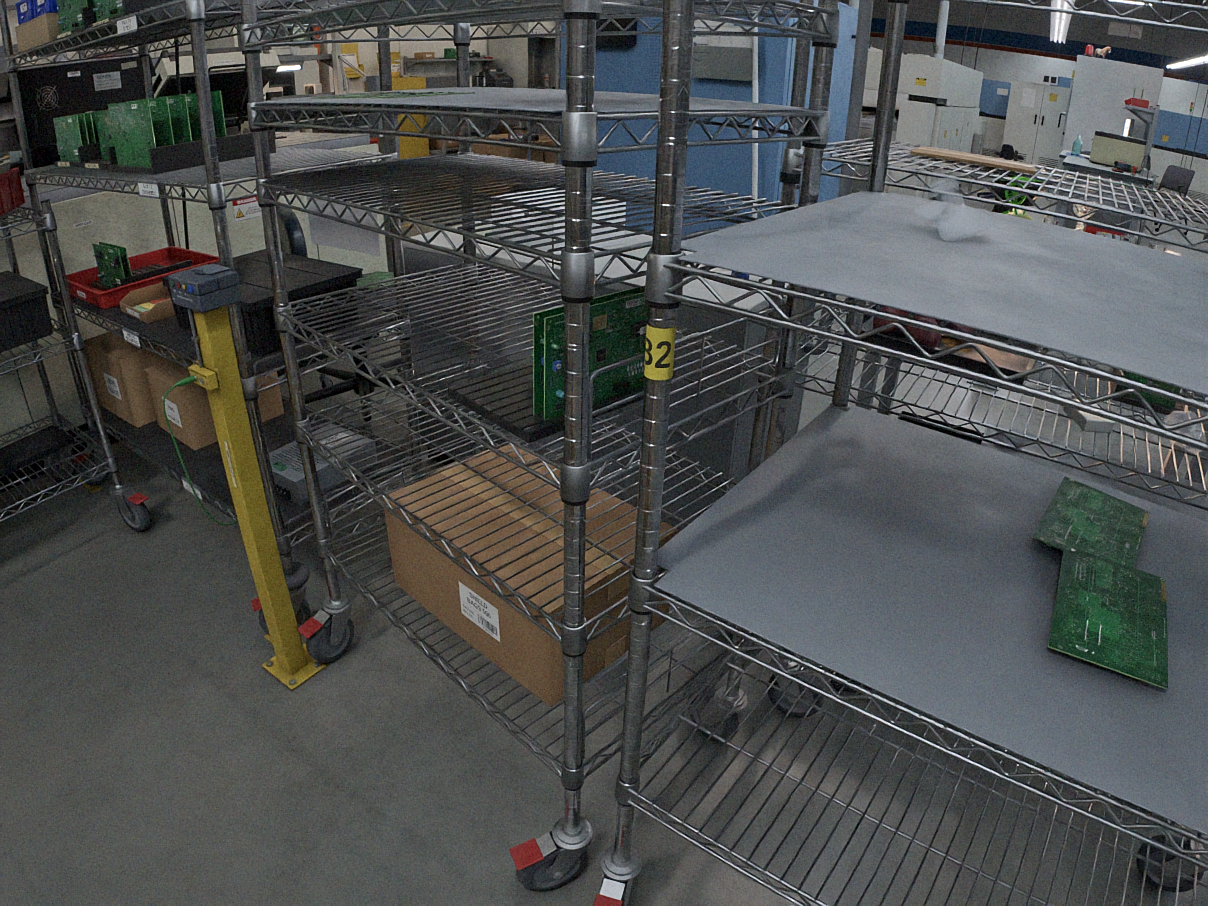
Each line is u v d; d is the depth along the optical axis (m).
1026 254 0.714
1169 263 0.758
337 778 1.364
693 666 1.664
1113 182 1.302
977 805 1.308
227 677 1.579
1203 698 0.616
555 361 0.834
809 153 0.908
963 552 0.842
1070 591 0.747
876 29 20.097
